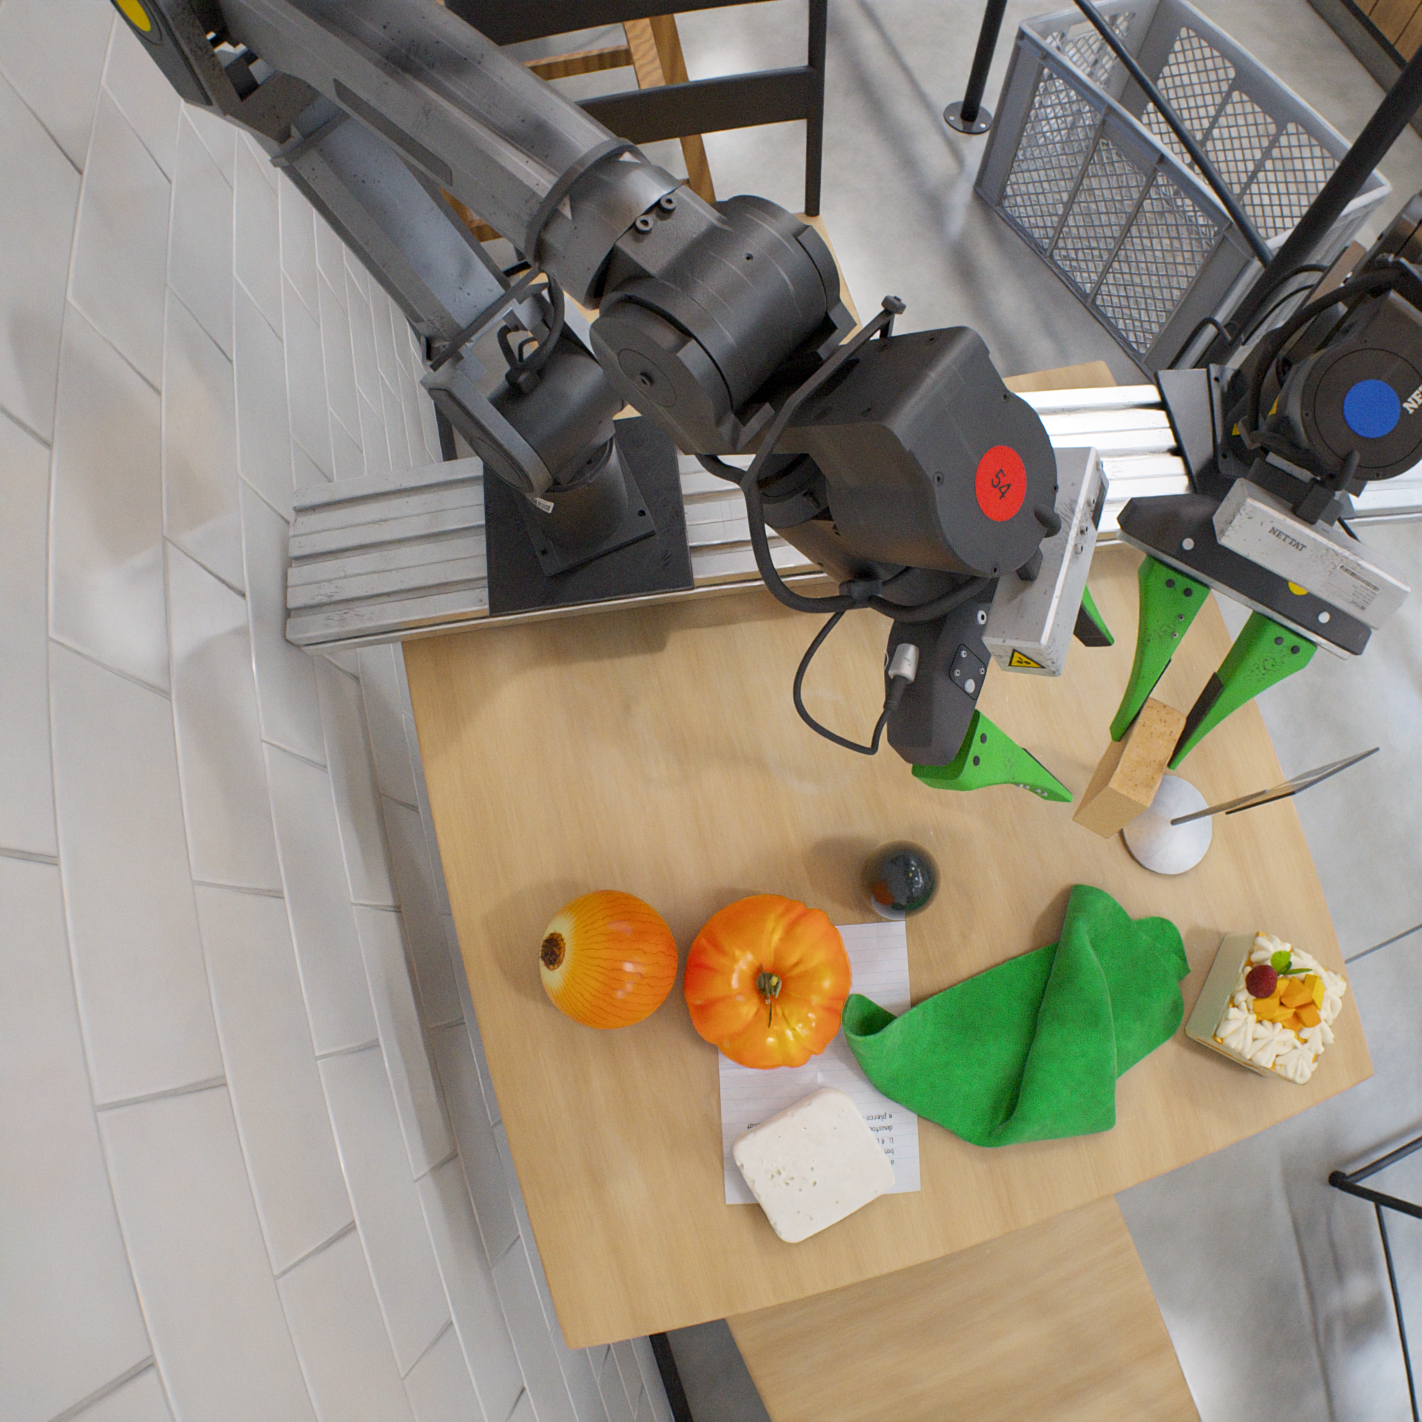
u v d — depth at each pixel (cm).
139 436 45.8
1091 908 55.7
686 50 179.5
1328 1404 107.0
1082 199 165.0
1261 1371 109.6
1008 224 163.7
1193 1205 117.6
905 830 59.5
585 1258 52.7
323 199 37.1
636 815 60.1
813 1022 51.2
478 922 58.5
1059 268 160.0
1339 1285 112.4
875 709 61.6
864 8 183.2
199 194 59.4
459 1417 48.6
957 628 36.4
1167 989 54.9
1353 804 132.6
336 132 35.5
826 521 31.3
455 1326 54.1
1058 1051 52.6
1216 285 127.8
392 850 73.4
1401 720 136.0
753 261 27.1
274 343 71.9
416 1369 46.2
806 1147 52.4
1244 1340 111.2
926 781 38.9
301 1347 36.2
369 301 111.8
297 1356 35.8
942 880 58.5
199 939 40.8
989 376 25.8
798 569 60.9
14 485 33.5
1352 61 181.9
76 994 30.7
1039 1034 53.5
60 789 33.0
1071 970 53.8
